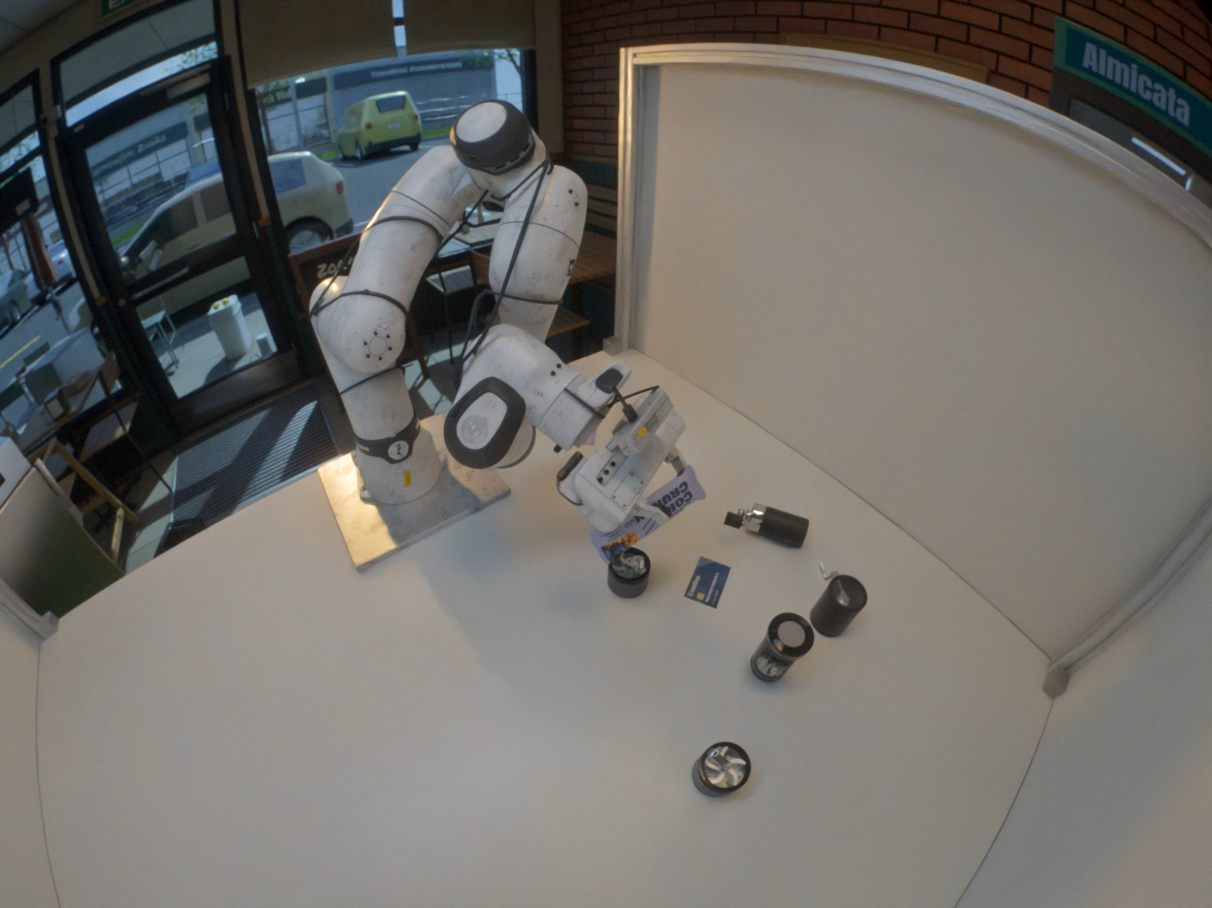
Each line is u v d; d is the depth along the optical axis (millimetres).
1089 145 212
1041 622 547
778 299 795
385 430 718
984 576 639
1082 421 405
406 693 584
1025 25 466
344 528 774
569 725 559
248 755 493
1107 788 218
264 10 1126
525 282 528
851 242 617
